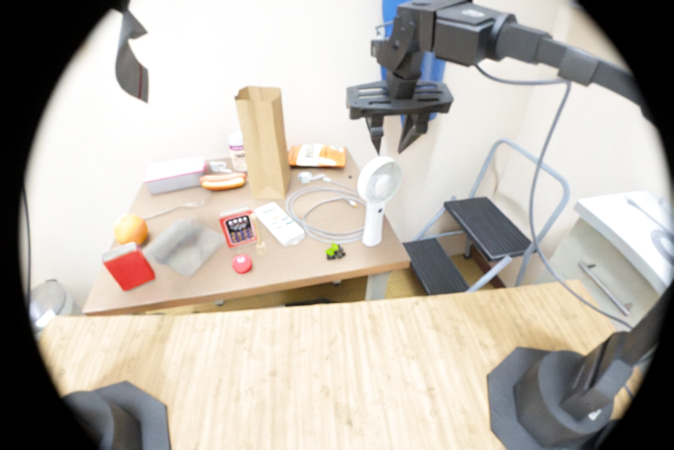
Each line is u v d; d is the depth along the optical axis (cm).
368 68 90.0
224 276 58.8
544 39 20.4
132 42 67.8
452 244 163.5
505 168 133.7
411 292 149.4
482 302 54.5
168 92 79.6
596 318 51.5
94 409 29.9
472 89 103.0
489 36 23.2
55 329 45.5
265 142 69.3
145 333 47.1
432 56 82.5
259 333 48.5
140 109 80.2
